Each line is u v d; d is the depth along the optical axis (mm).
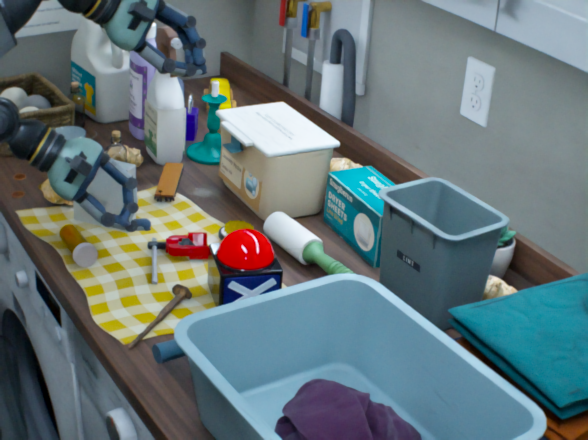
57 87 2042
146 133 1800
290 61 2078
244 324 1138
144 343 1260
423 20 1720
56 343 1550
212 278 1359
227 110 1668
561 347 1131
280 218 1516
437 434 1113
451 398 1087
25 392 2075
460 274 1294
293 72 2146
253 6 2232
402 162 1723
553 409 1049
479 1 1120
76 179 1242
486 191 1670
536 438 941
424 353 1120
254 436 972
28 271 1594
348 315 1221
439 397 1104
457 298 1318
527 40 1066
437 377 1105
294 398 1103
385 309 1174
